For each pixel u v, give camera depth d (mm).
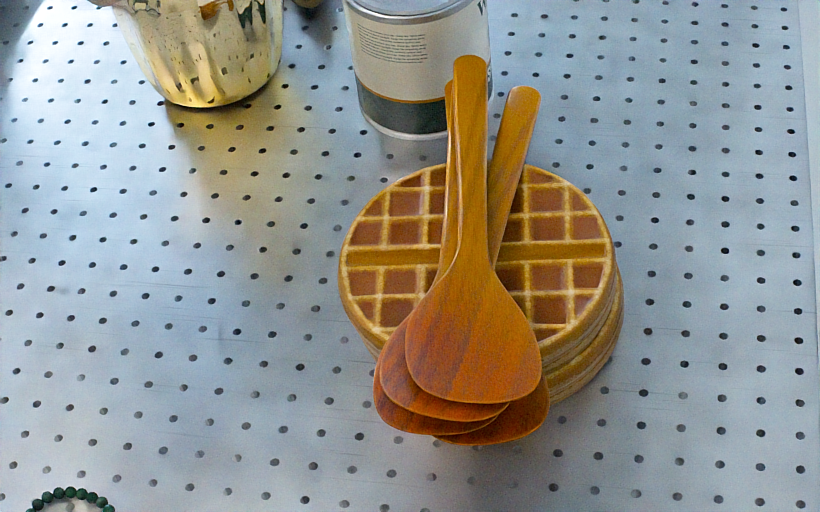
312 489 803
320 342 880
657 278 889
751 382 825
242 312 903
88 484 819
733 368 834
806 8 1005
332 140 1009
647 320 867
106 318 910
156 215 973
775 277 880
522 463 802
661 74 1026
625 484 785
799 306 862
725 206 927
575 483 789
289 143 1011
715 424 807
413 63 940
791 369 829
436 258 826
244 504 800
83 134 1042
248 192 980
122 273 937
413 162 985
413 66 942
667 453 797
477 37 952
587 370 813
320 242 940
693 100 1003
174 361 880
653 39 1055
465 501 788
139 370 877
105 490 815
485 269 778
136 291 925
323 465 814
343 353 872
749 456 789
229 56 990
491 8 1099
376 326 789
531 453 807
